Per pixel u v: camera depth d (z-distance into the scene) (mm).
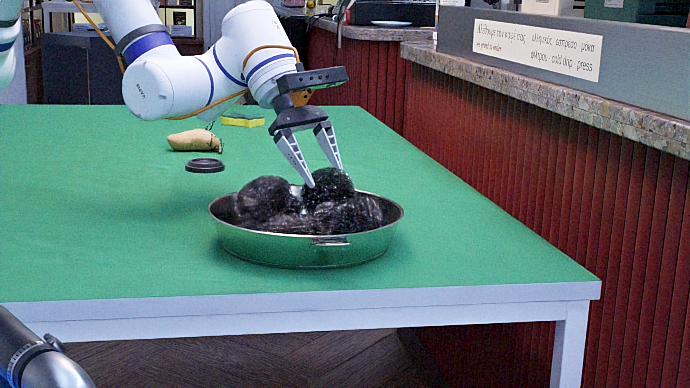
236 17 1450
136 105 1397
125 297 1068
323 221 1260
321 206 1282
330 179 1432
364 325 1145
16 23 1877
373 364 2562
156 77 1364
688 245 1162
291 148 1392
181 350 2617
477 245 1328
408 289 1133
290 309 1109
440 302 1146
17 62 5321
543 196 1635
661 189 1223
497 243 1342
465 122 2061
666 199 1218
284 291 1105
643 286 1287
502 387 1857
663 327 1229
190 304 1083
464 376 2099
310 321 1129
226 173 1768
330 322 1135
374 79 3345
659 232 1234
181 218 1426
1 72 1927
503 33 1786
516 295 1165
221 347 2647
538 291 1169
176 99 1391
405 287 1134
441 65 2144
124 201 1523
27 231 1328
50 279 1122
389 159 1961
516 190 1754
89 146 2002
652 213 1259
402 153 2035
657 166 1243
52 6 6299
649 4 1475
